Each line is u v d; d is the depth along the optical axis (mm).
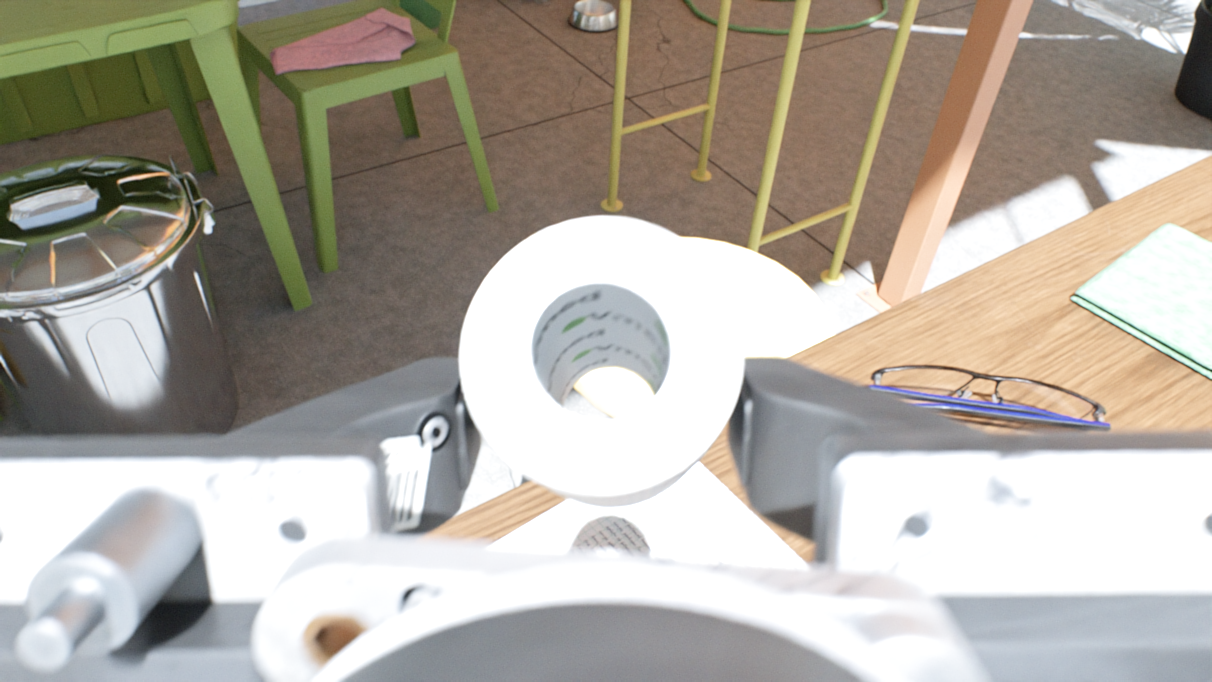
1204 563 86
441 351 1923
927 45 3251
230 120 1673
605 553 71
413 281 2093
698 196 2428
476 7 3281
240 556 85
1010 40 1668
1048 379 582
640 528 477
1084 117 2898
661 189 2443
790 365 152
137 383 1470
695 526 480
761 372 148
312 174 1955
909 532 85
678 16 3322
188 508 83
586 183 2445
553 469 132
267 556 85
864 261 2249
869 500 84
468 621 56
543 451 133
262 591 86
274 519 84
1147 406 569
